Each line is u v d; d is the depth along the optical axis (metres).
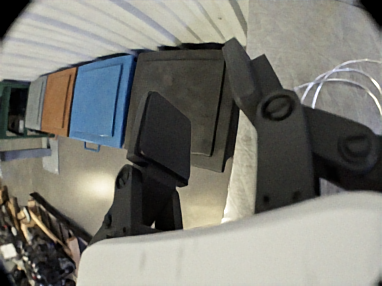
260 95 0.056
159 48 0.758
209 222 1.321
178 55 0.639
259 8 0.272
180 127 0.104
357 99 0.227
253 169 0.305
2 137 1.140
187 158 0.099
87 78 0.819
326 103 0.251
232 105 0.586
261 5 0.269
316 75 0.252
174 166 0.089
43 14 0.359
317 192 0.051
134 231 0.061
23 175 2.698
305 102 0.265
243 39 0.547
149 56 0.685
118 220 0.067
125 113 0.763
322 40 0.238
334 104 0.246
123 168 0.081
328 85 0.246
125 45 0.741
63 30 0.480
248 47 0.290
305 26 0.246
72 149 1.866
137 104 0.706
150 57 0.684
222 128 0.603
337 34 0.224
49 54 0.756
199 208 1.342
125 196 0.070
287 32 0.261
